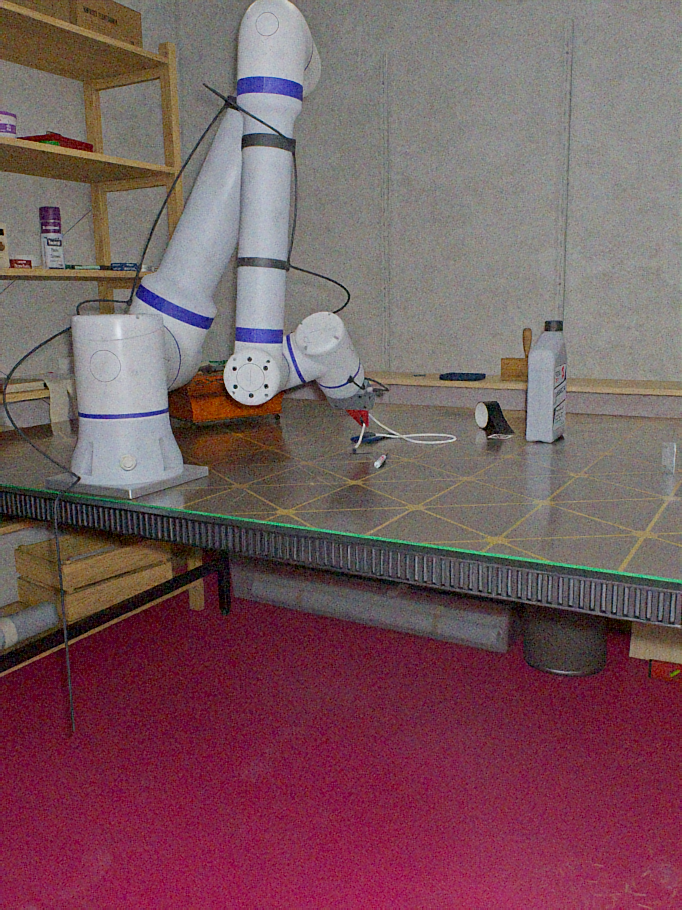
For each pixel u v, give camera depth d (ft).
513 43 8.588
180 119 10.897
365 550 3.609
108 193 9.925
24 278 8.217
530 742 6.842
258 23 4.338
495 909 4.990
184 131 10.937
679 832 5.667
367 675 8.112
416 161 9.357
